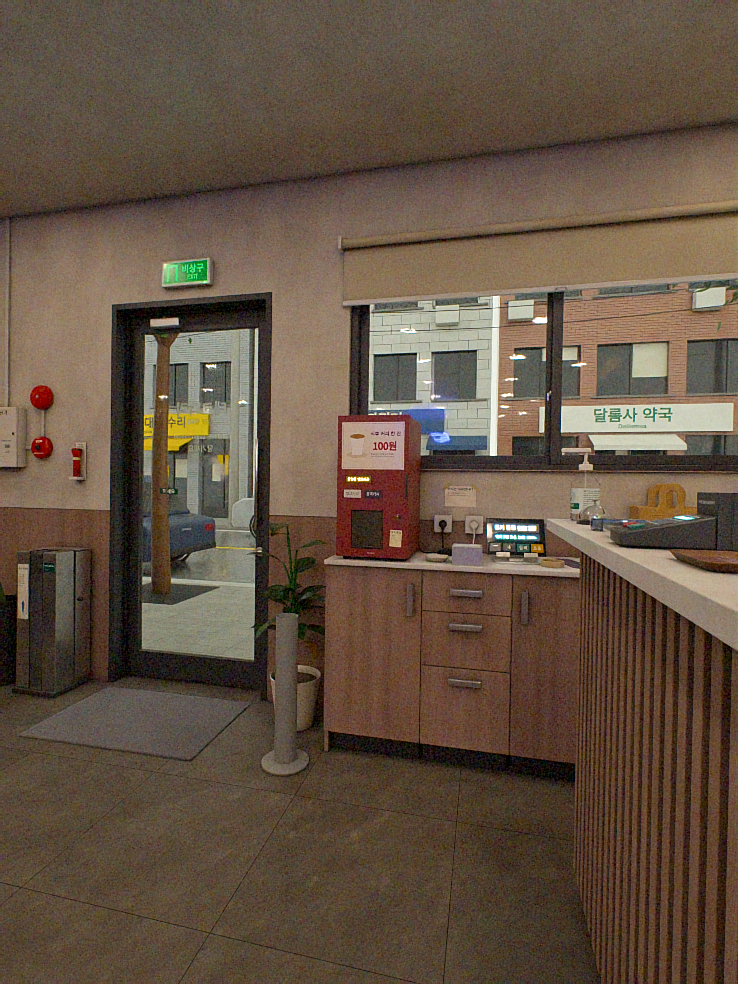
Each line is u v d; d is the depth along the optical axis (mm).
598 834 1166
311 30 1775
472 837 1671
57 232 2988
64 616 2763
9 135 2338
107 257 2910
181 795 1872
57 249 2989
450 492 2471
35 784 1925
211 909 1372
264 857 1566
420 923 1338
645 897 824
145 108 2156
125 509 2987
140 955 1235
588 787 1264
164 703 2642
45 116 2213
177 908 1373
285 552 2673
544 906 1399
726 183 2190
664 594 506
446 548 2318
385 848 1614
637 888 873
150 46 1850
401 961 1230
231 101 2109
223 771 2032
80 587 2861
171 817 1747
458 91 2037
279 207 2665
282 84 2016
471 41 1808
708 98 2053
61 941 1269
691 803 649
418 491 2417
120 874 1489
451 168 2458
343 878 1488
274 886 1454
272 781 1969
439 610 2060
